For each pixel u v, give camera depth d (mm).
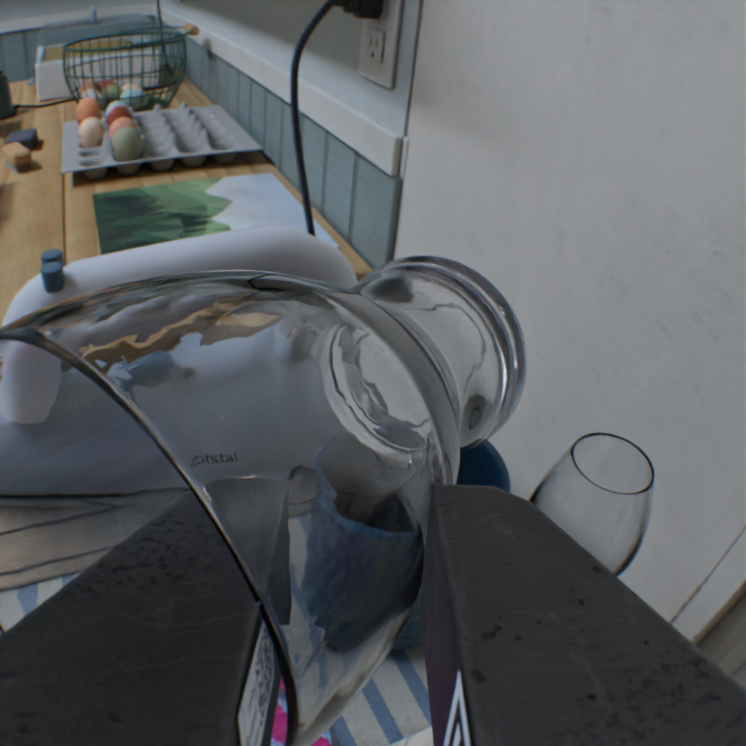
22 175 776
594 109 316
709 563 302
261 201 729
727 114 240
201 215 683
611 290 339
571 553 78
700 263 277
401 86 495
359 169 604
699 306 284
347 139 596
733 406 275
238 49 894
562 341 388
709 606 304
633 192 307
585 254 352
